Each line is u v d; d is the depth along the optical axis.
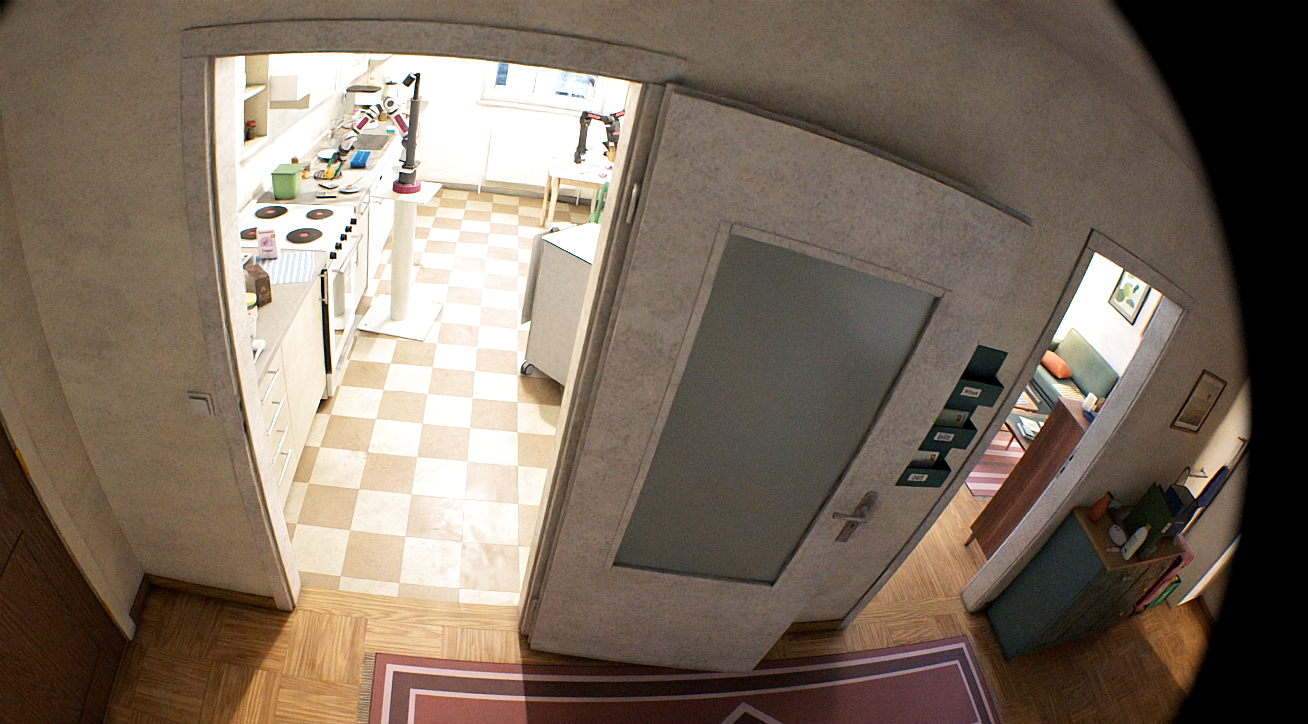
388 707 1.997
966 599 2.753
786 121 1.074
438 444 3.104
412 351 3.670
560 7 0.998
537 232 5.321
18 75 0.859
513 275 4.616
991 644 2.548
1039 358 1.587
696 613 2.061
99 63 0.913
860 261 1.211
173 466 1.704
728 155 1.112
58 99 0.937
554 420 3.399
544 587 2.066
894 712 2.218
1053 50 0.957
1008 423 2.875
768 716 2.183
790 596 1.972
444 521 2.733
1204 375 1.710
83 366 1.431
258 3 0.918
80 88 0.937
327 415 3.119
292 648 2.093
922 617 2.666
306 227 2.782
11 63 0.831
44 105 0.934
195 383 1.507
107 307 1.321
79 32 0.847
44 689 1.257
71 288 1.266
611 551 1.866
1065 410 2.387
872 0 0.959
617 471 1.659
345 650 2.144
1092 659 2.462
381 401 3.278
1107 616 2.390
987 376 1.639
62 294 1.273
